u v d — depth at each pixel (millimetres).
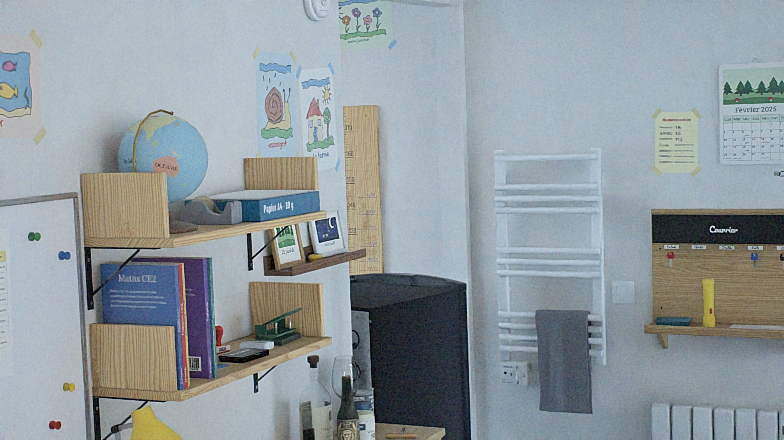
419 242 5021
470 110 4882
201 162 2896
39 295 2726
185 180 2872
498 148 4850
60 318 2786
